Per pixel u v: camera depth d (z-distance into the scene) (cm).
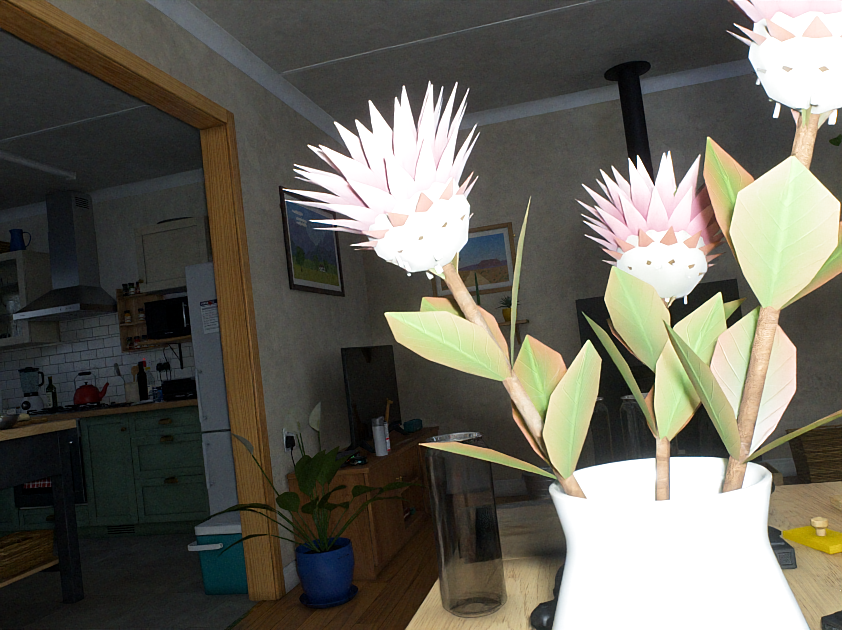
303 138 413.1
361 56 360.1
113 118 402.7
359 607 287.3
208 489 444.7
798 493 96.5
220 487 442.7
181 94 284.1
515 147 469.1
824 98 23.2
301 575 294.2
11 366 566.6
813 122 24.3
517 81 422.0
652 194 35.3
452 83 413.0
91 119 398.7
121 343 531.0
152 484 465.9
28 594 362.1
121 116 401.2
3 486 306.3
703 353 33.6
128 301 539.6
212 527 325.8
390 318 27.1
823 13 21.8
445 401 477.2
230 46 328.8
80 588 342.0
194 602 318.5
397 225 28.6
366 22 325.2
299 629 270.6
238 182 322.8
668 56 409.9
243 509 295.5
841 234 26.5
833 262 25.6
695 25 370.8
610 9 341.0
